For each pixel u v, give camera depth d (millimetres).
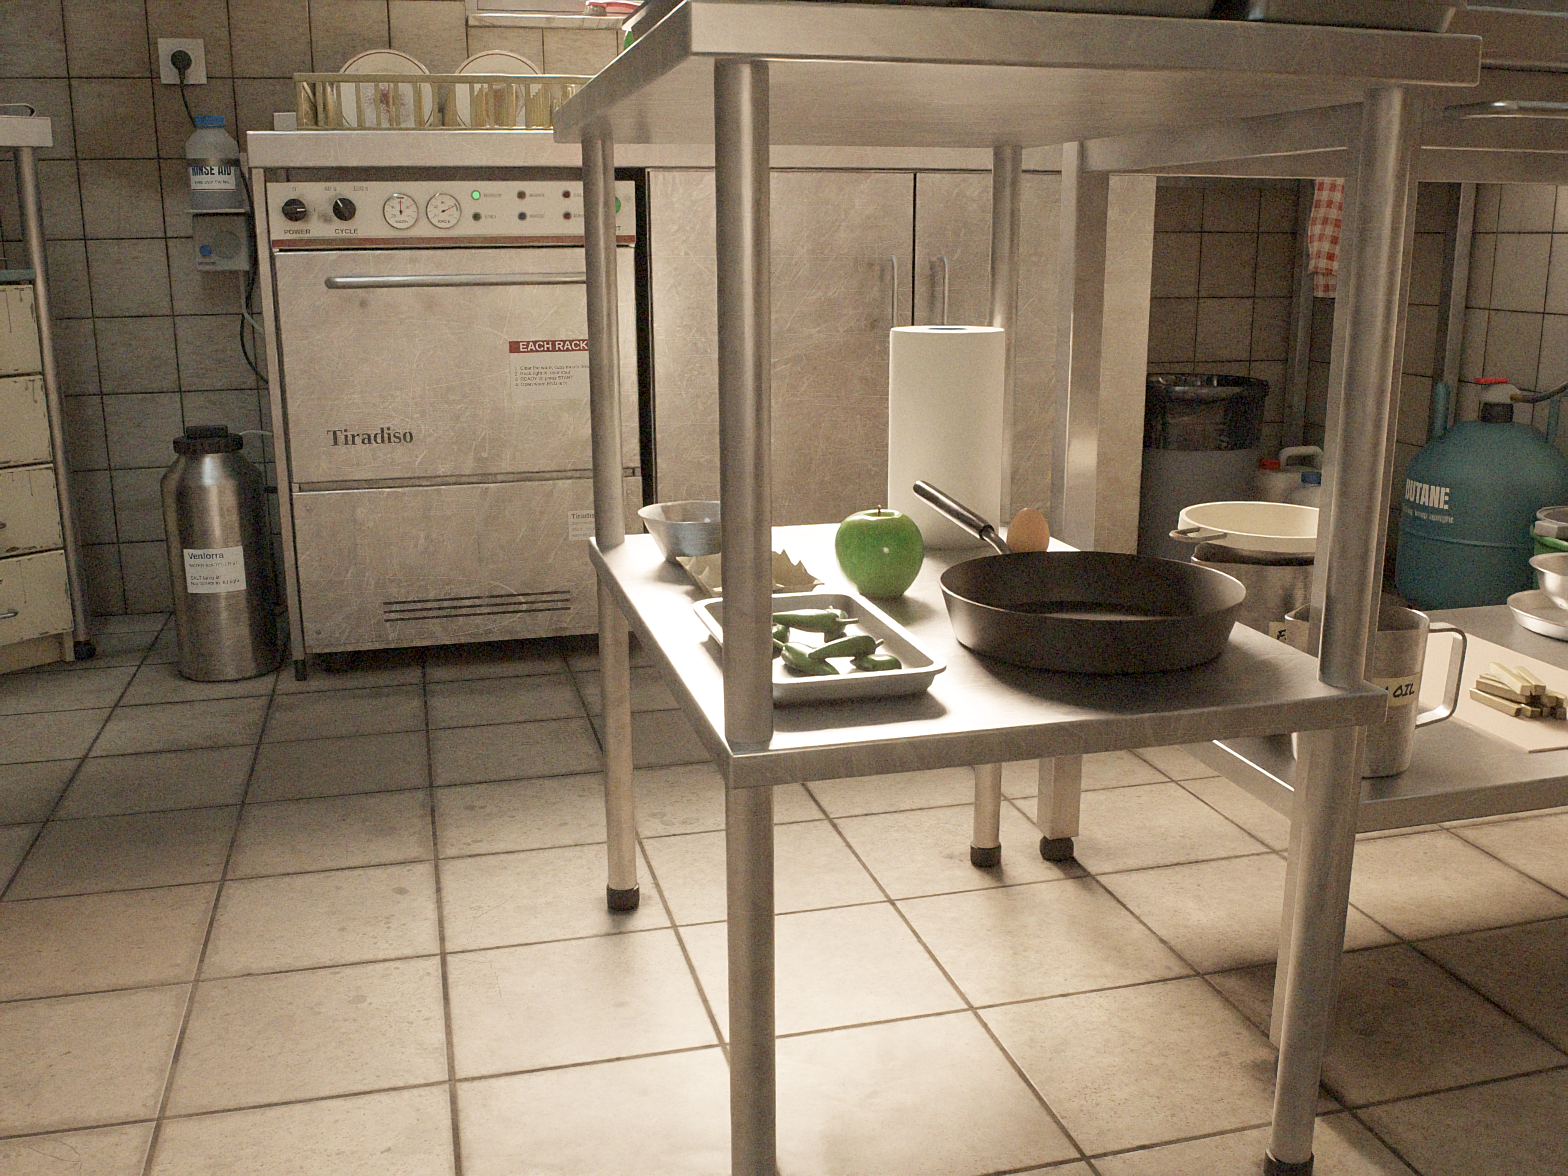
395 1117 1233
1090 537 1646
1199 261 3337
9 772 2045
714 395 2505
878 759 924
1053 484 1651
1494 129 1086
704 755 2111
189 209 2776
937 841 1804
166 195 2759
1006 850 1775
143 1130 1210
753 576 890
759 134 828
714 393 2504
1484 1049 1321
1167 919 1590
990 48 824
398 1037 1359
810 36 797
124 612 2925
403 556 2451
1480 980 1446
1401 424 3136
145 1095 1261
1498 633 1721
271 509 2950
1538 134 1097
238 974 1476
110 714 2302
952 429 1453
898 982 1460
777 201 2452
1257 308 3403
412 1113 1239
